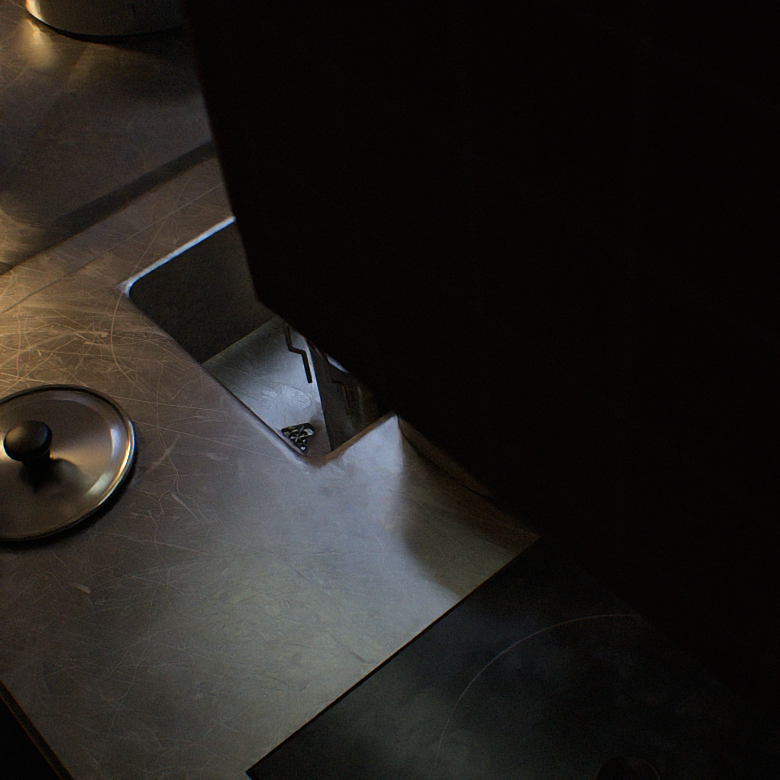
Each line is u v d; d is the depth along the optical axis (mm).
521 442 198
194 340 1368
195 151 1418
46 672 985
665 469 169
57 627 1011
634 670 934
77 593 1030
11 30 1622
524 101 149
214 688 961
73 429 1133
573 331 168
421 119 169
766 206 127
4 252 1339
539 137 151
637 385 163
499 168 161
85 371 1193
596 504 190
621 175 142
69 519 1069
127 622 1007
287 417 1332
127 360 1196
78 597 1027
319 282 226
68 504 1079
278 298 246
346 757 912
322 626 986
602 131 141
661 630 196
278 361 1386
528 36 142
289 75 192
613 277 154
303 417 1330
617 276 154
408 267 196
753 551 164
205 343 1381
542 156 152
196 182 1359
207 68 213
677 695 917
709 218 135
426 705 932
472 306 186
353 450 1098
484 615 977
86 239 1317
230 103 214
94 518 1078
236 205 236
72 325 1235
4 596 1035
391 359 220
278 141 207
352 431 1184
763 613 170
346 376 1125
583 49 136
